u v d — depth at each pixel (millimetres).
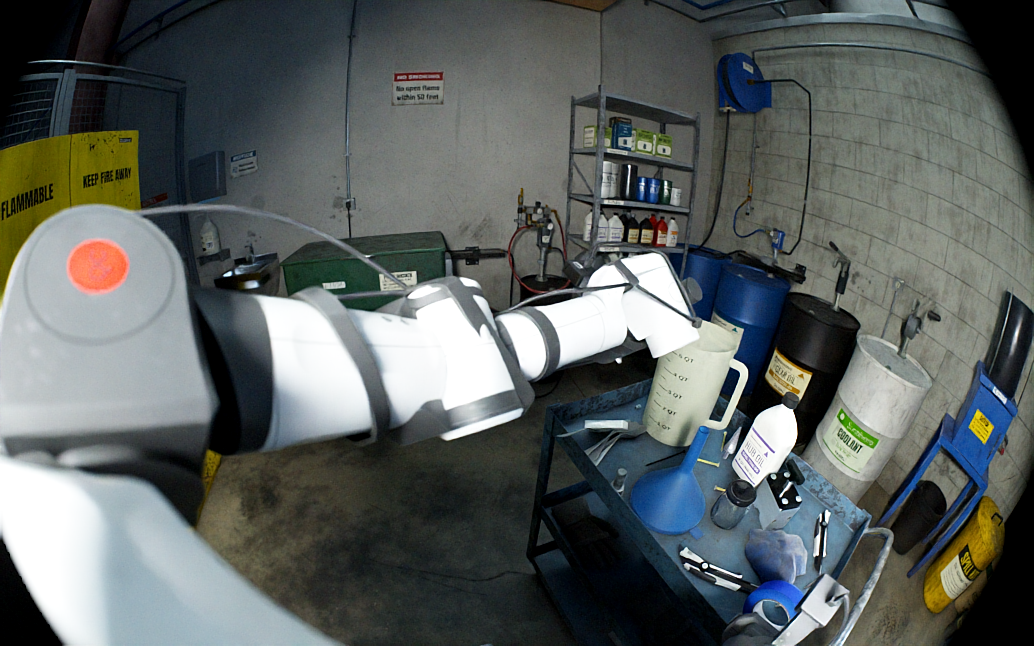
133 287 69
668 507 510
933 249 745
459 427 255
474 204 2340
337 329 178
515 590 1052
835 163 1370
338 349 177
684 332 363
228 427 122
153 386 61
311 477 1479
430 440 1828
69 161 290
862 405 969
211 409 78
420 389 234
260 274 1820
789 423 495
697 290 409
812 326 1395
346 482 1490
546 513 863
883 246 1143
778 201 1976
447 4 1624
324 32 1503
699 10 1872
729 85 1692
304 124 1782
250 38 1318
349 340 181
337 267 1668
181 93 1248
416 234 2119
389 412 208
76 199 386
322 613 842
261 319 138
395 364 214
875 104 851
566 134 2256
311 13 1390
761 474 533
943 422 602
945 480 514
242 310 131
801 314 1466
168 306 81
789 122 1643
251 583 852
